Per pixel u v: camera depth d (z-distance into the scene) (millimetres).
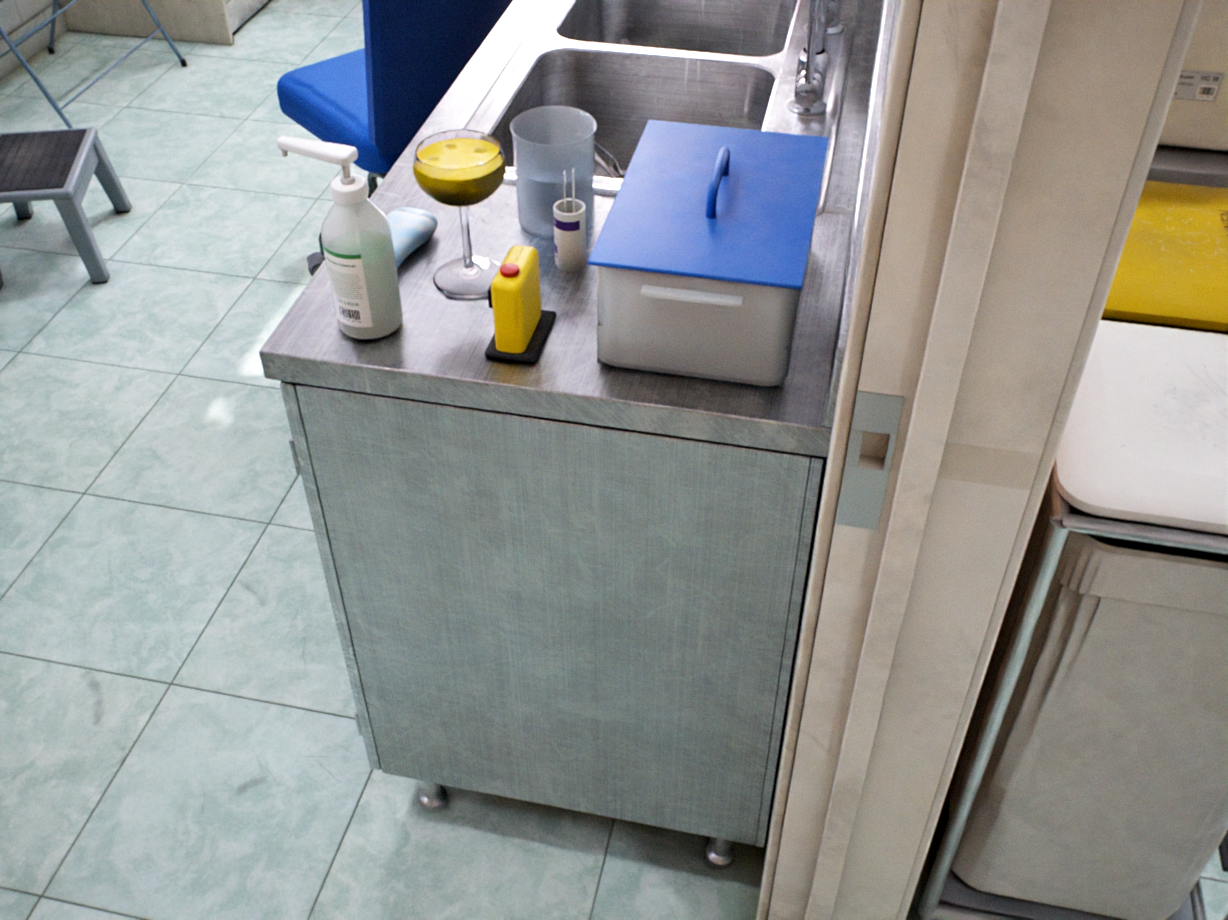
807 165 1312
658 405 1213
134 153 3503
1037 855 1559
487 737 1669
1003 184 818
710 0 2157
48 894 1792
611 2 2185
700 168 1308
